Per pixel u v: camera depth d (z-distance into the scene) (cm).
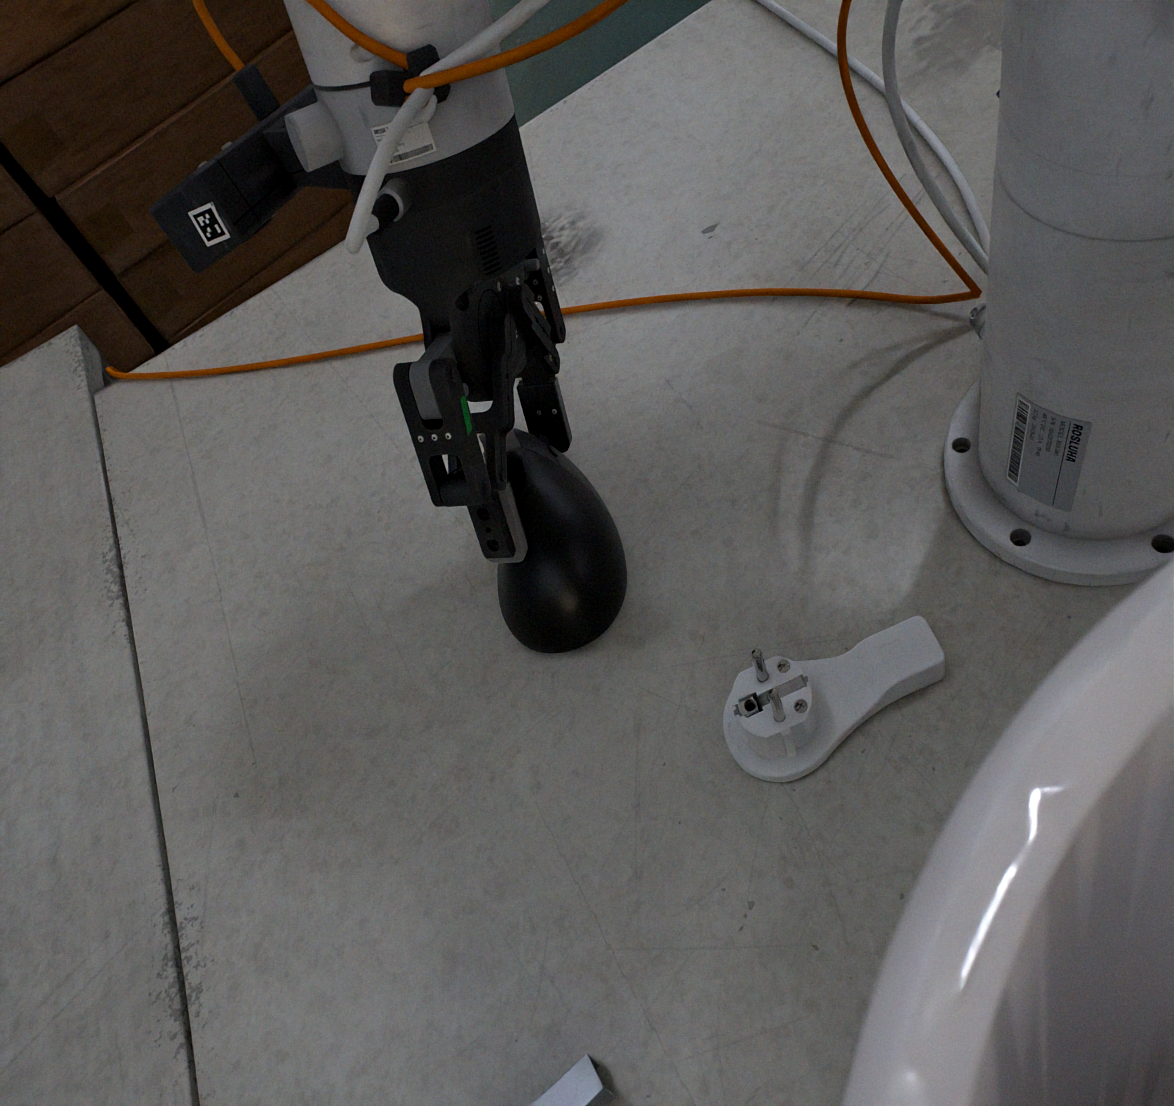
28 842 52.2
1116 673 13.5
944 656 41.4
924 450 48.8
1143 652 13.5
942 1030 12.0
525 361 46.5
